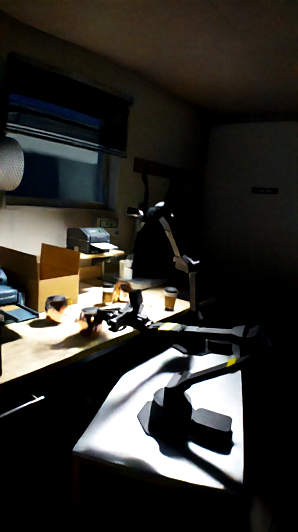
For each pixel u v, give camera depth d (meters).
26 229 1.641
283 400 1.988
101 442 0.902
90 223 1.970
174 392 0.946
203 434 0.940
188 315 1.560
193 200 2.879
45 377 0.988
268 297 2.630
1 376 0.884
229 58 1.651
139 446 0.900
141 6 1.208
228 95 2.274
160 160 2.390
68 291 1.483
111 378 2.453
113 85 1.894
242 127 2.599
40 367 0.952
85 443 0.892
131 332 1.274
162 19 1.306
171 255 2.497
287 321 2.558
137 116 2.108
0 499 1.171
